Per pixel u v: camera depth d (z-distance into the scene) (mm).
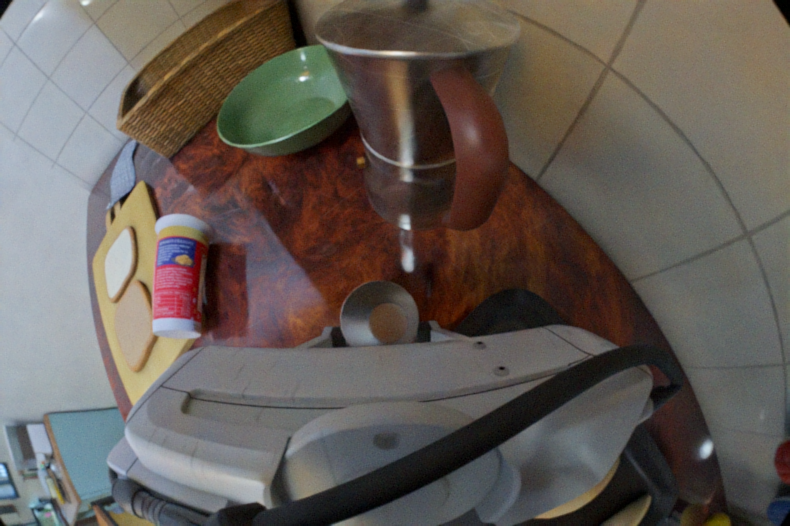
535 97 162
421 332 147
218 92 285
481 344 103
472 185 86
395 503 52
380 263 230
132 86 264
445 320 213
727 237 76
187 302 185
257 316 228
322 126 210
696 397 149
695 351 140
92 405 659
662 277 156
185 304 183
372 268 230
